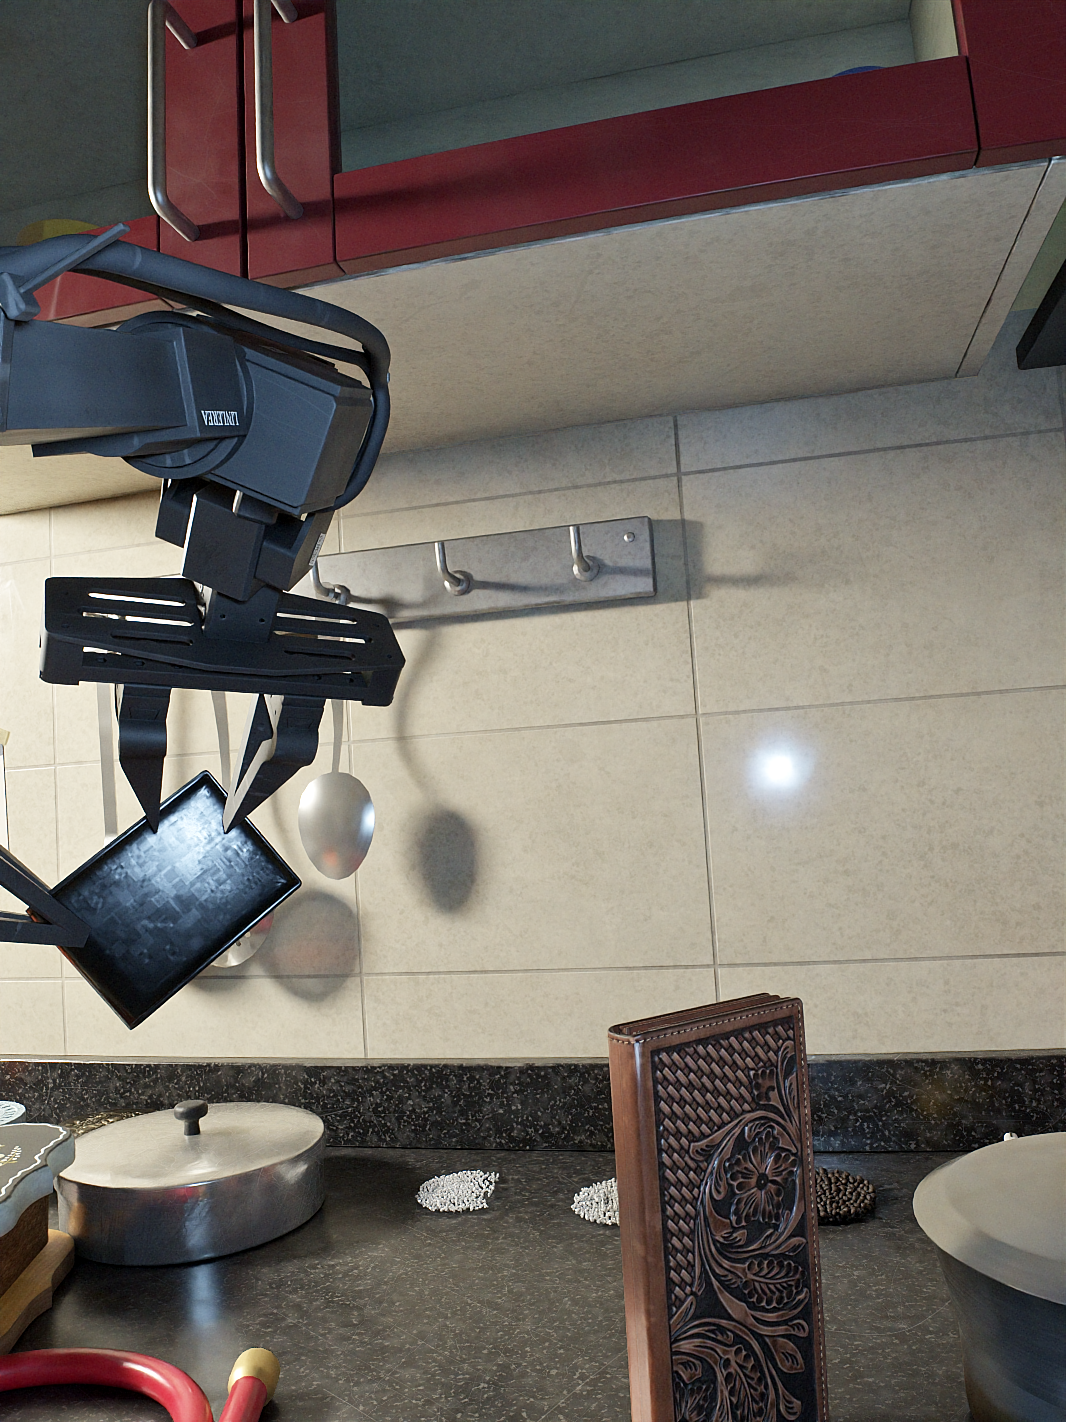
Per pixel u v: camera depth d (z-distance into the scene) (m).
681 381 0.781
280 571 0.387
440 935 0.869
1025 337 0.762
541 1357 0.509
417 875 0.877
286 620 0.457
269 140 0.549
